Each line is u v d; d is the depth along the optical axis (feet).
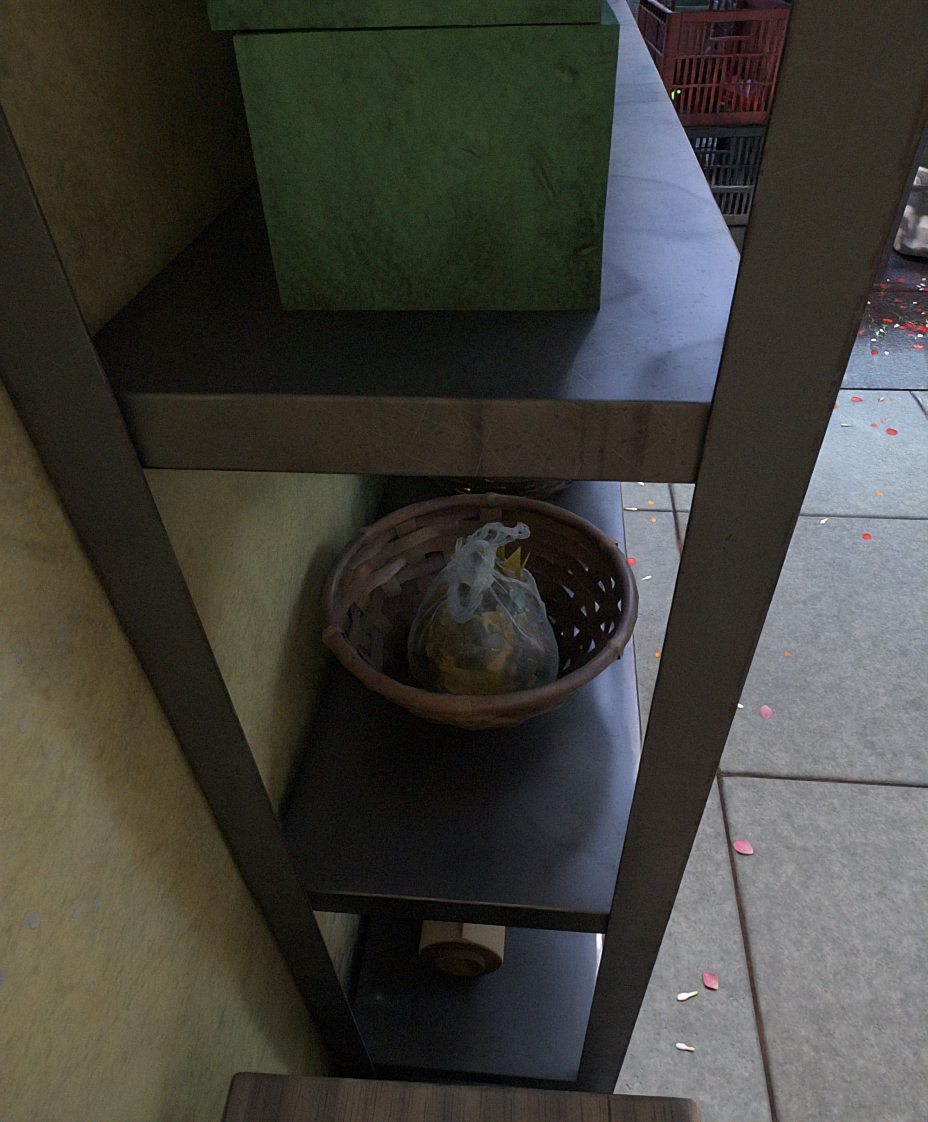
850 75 0.509
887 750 3.324
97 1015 0.957
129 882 1.021
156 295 0.923
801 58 0.505
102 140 0.895
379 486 2.460
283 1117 1.069
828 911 2.820
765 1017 2.569
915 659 3.698
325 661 1.918
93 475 0.799
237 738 1.102
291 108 0.742
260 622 1.462
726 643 0.879
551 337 0.805
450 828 1.538
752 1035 2.530
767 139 0.538
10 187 0.609
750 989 2.640
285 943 1.596
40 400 0.742
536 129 0.737
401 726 1.727
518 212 0.789
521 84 0.714
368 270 0.841
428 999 2.276
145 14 0.976
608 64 0.699
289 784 1.673
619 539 2.189
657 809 1.125
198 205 1.141
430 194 0.784
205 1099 1.295
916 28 0.489
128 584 0.906
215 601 1.256
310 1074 1.930
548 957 2.353
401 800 1.588
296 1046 1.801
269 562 1.497
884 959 2.691
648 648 3.803
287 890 1.425
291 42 0.706
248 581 1.394
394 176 0.775
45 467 0.797
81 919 0.915
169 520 1.091
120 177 0.934
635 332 0.808
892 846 2.999
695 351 0.771
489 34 0.690
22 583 0.787
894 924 2.779
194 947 1.228
